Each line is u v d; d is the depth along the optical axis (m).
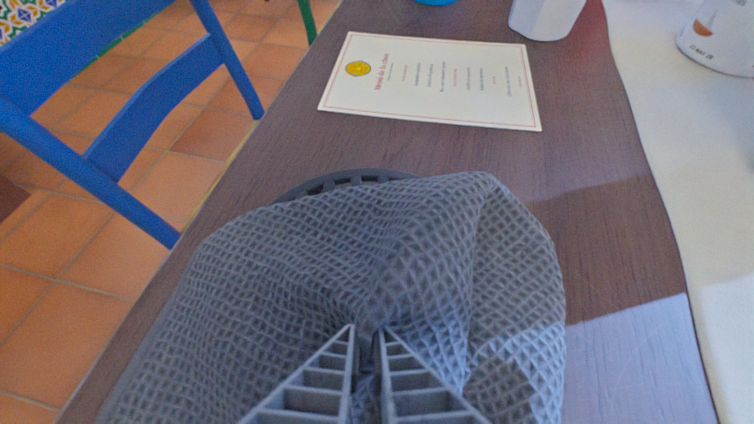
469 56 0.348
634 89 0.313
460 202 0.147
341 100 0.305
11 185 1.125
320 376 0.084
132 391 0.167
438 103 0.303
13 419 0.793
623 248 0.216
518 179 0.250
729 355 0.177
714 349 0.179
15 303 0.958
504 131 0.281
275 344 0.154
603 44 0.361
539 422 0.129
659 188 0.243
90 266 1.025
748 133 0.278
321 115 0.295
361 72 0.331
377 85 0.319
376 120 0.290
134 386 0.169
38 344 0.892
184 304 0.188
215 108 1.467
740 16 0.296
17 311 0.944
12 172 1.253
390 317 0.115
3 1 1.309
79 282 0.994
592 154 0.265
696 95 0.307
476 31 0.379
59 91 1.546
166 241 0.527
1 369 0.857
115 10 0.437
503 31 0.379
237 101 1.495
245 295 0.172
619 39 0.365
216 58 0.605
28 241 1.078
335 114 0.295
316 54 0.353
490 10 0.408
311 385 0.085
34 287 0.986
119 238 1.083
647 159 0.261
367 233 0.166
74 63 0.397
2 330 0.914
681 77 0.324
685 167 0.255
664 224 0.226
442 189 0.151
